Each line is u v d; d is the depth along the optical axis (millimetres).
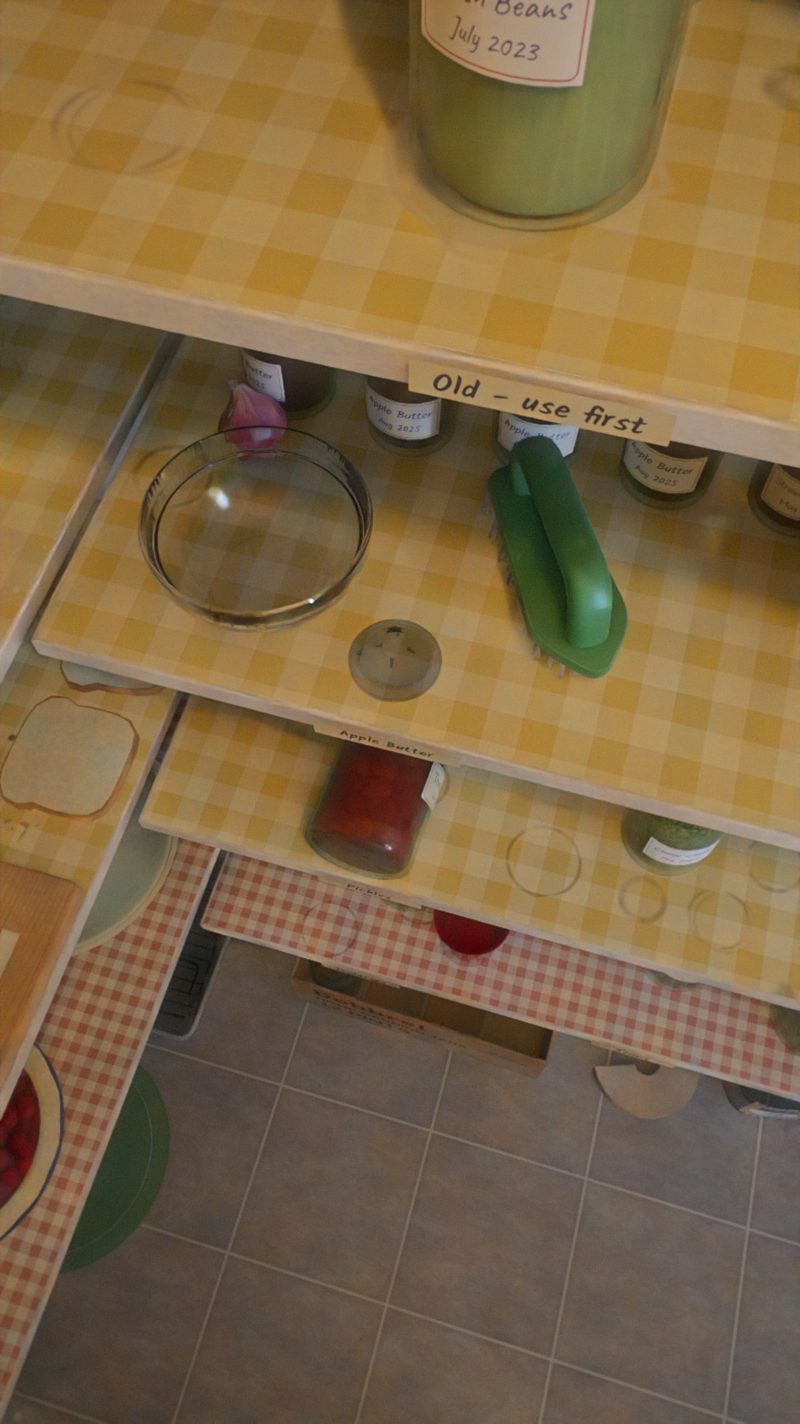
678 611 710
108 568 726
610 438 775
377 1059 1626
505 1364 1452
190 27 466
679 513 746
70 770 996
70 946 942
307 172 425
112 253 405
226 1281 1495
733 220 413
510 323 389
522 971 1265
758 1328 1470
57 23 467
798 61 455
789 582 720
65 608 712
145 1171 1541
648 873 964
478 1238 1519
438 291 396
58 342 817
